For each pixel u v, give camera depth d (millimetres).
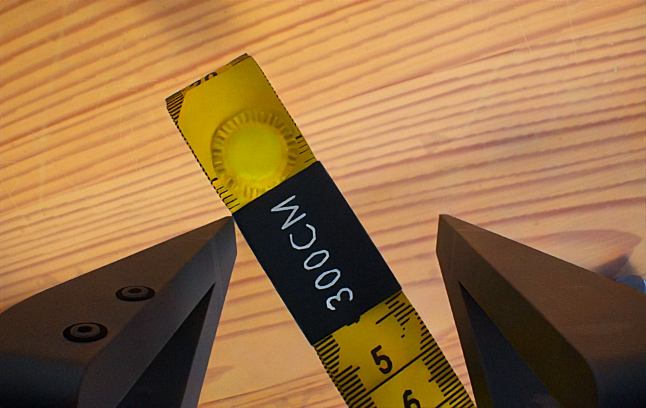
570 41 205
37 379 72
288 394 279
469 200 234
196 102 131
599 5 199
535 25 202
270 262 130
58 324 84
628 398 68
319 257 130
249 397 279
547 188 233
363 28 200
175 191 225
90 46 197
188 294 113
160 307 99
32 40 195
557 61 208
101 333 82
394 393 122
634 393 69
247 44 201
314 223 131
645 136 224
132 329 88
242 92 133
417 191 231
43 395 71
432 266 248
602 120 220
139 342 91
